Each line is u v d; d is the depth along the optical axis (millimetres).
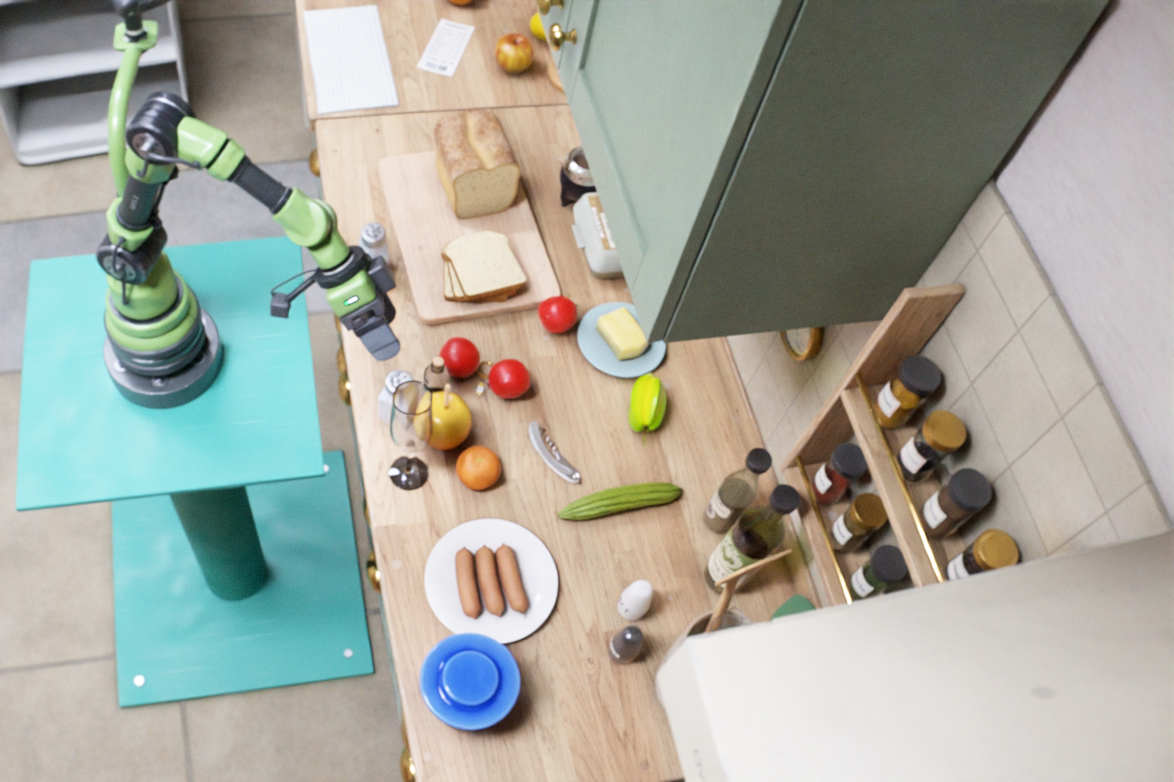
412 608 1393
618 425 1601
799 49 766
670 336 1099
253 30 3195
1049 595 658
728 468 1597
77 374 1488
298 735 2131
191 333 1420
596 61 1168
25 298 2546
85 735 2038
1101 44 822
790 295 1085
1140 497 836
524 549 1457
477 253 1650
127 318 1359
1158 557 702
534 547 1457
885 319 1068
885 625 638
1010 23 789
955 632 618
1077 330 908
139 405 1478
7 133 2628
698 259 986
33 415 1440
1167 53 754
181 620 2195
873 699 572
